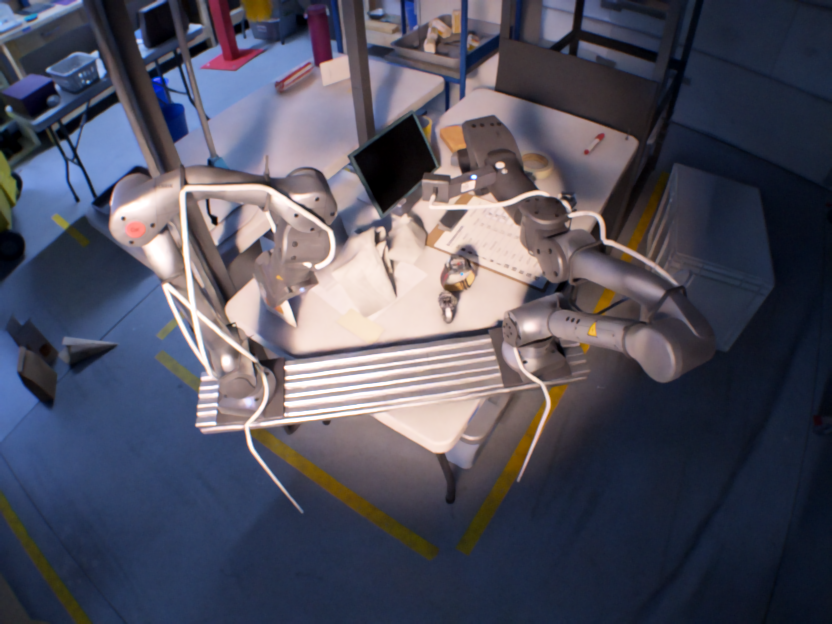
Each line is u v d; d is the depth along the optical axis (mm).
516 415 1728
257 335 1067
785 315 1941
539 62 1650
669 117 2112
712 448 1596
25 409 1773
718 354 1838
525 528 1481
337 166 1468
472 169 833
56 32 2731
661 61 1405
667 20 1298
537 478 1581
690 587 1310
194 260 1009
